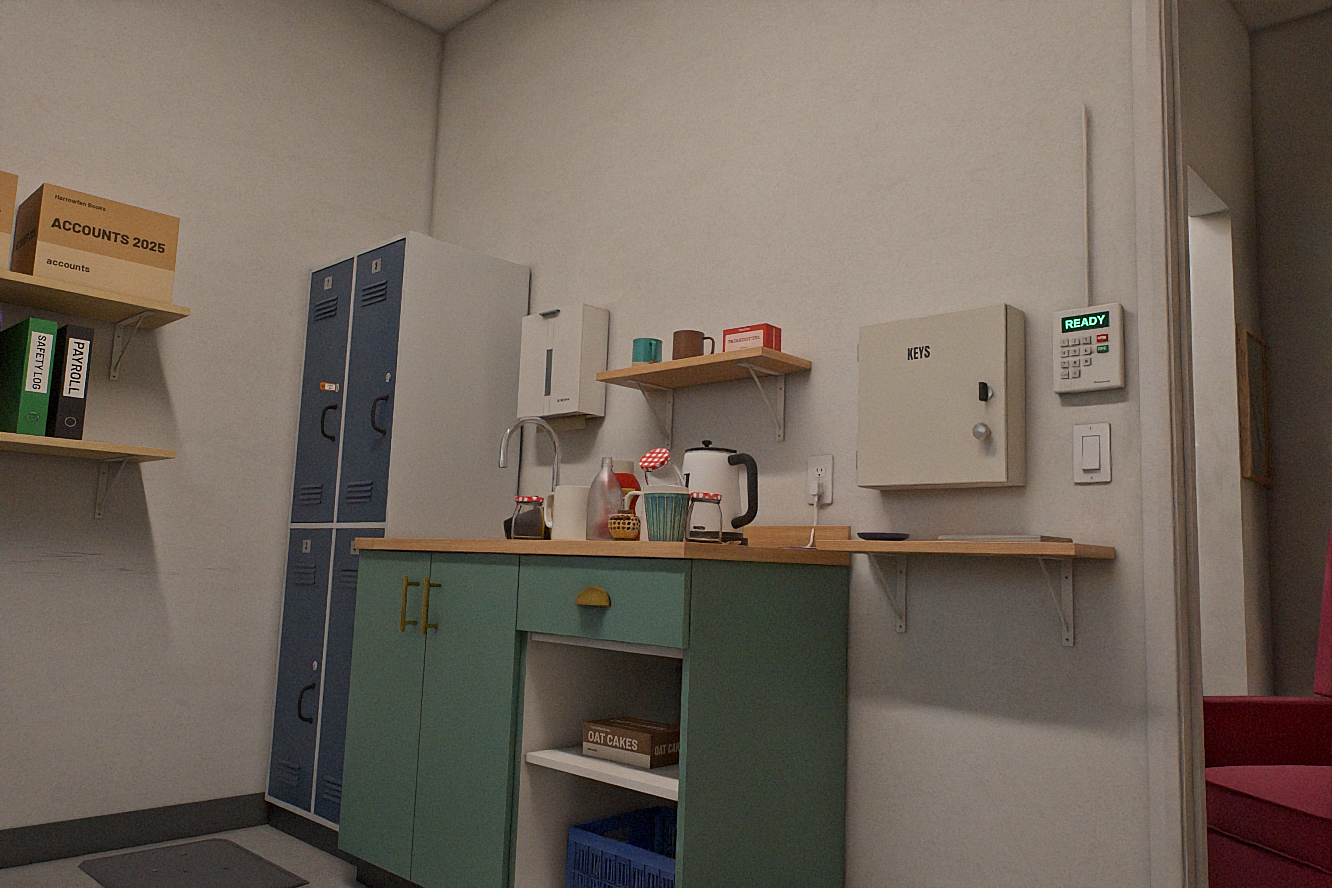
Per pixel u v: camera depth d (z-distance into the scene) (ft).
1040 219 6.592
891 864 6.801
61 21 9.152
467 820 7.154
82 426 8.248
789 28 8.333
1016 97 6.815
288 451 10.507
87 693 8.985
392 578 8.231
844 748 7.086
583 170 10.043
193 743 9.631
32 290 8.227
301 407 10.476
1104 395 6.167
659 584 6.097
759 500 7.971
